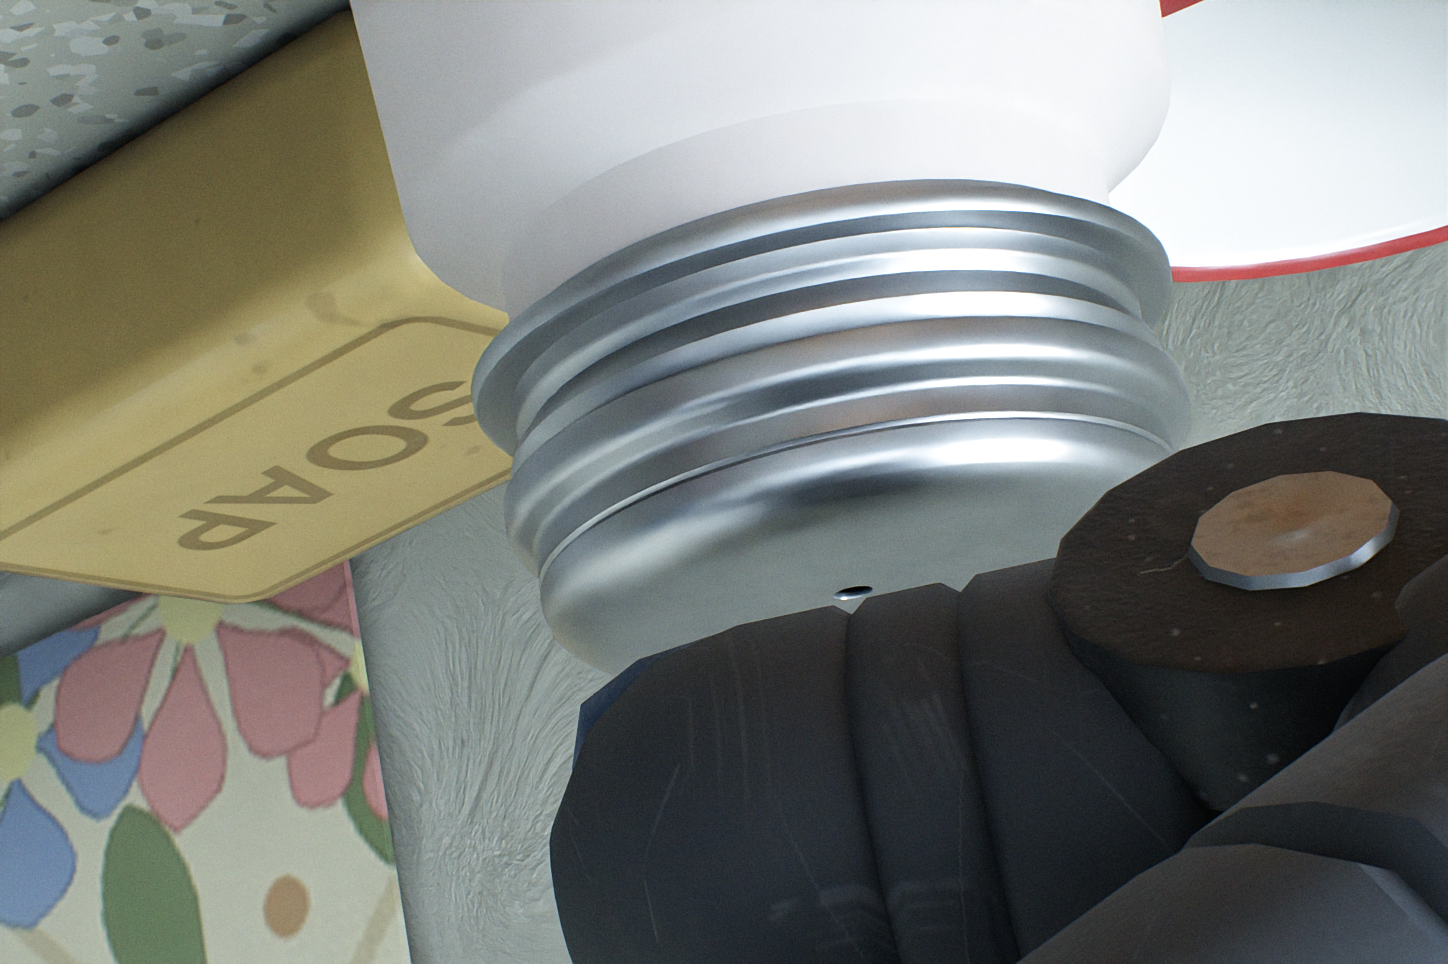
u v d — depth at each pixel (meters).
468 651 0.480
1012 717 0.157
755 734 0.159
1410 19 0.343
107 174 0.400
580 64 0.214
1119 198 0.337
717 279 0.212
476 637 0.479
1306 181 0.343
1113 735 0.156
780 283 0.212
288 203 0.380
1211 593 0.157
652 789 0.159
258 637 0.497
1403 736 0.095
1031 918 0.156
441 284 0.375
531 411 0.223
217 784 0.497
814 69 0.214
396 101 0.227
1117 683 0.155
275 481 0.413
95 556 0.425
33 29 0.378
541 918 0.466
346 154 0.376
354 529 0.432
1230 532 0.159
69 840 0.512
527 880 0.468
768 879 0.157
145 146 0.397
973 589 0.164
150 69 0.390
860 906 0.156
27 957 0.514
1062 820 0.155
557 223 0.220
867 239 0.212
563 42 0.215
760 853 0.157
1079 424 0.212
